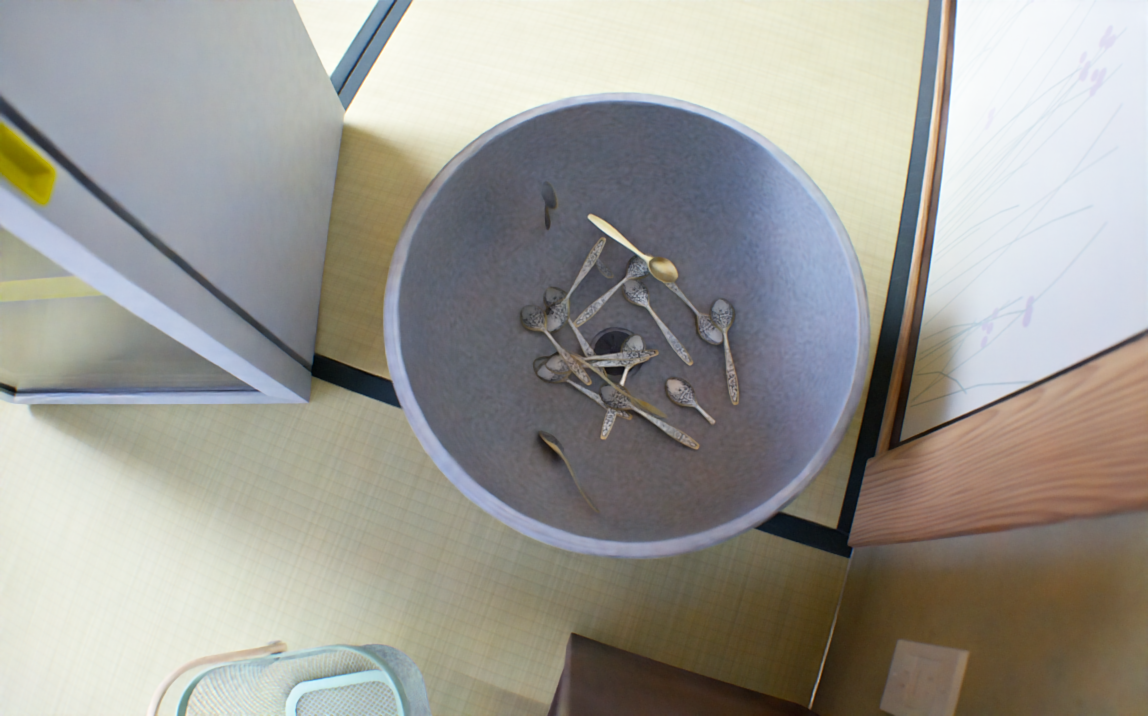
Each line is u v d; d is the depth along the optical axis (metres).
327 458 0.842
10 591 0.781
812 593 0.796
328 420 0.857
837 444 0.627
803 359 0.766
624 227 0.867
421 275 0.723
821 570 0.804
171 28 0.504
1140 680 0.303
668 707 0.455
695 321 0.860
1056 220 0.569
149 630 0.774
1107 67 0.521
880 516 0.738
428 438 0.615
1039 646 0.404
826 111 1.000
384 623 0.785
